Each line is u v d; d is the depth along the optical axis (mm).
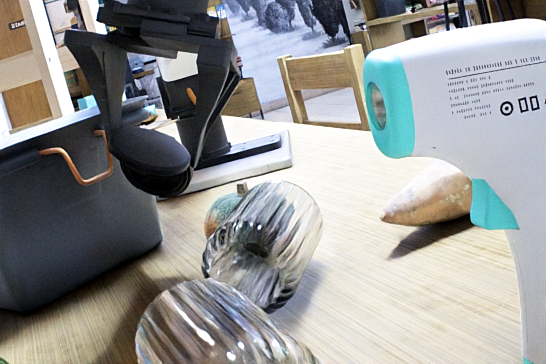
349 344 392
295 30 7622
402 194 515
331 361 379
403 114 263
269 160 895
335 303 452
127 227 662
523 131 269
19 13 6773
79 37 460
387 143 272
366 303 439
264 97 7583
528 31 271
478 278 428
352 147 900
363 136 949
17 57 1047
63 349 493
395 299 433
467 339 360
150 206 680
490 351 342
